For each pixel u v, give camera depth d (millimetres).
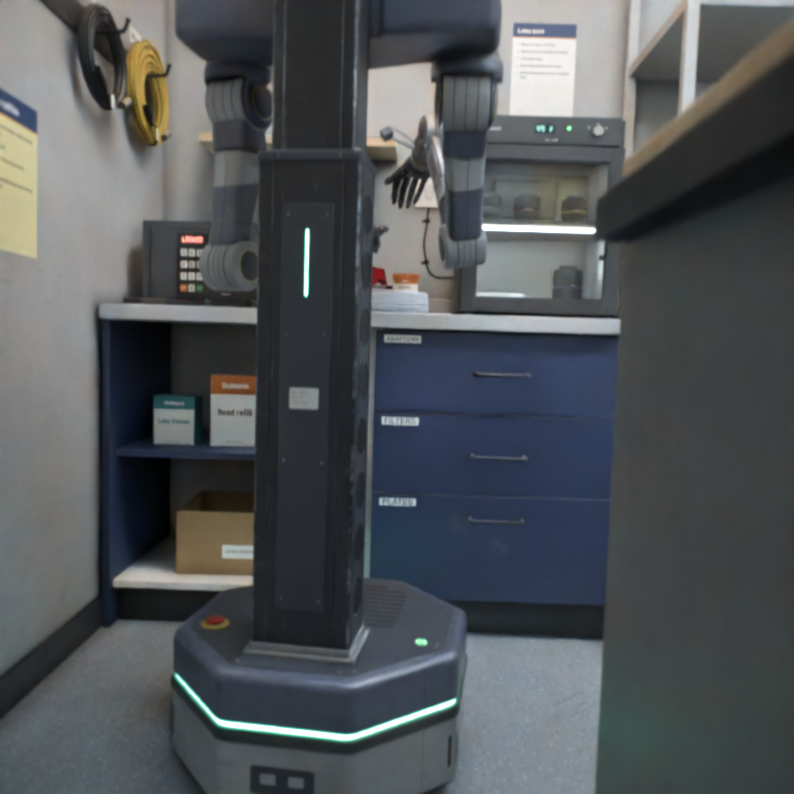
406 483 1837
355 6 1101
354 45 1105
